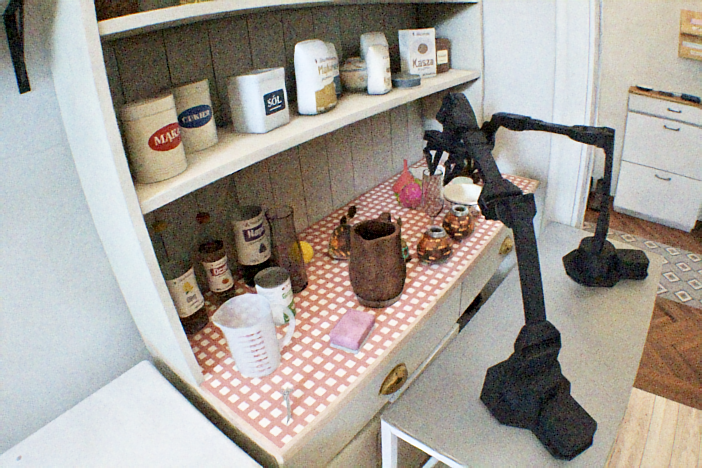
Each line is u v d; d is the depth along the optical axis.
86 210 0.783
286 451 0.638
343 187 1.392
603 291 1.083
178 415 0.718
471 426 0.781
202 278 1.042
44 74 0.632
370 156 1.463
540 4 1.189
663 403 1.398
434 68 1.316
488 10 1.322
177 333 0.707
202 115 0.778
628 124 2.534
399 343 0.849
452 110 0.938
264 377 0.788
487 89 1.478
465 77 1.329
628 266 1.105
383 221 0.938
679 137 2.293
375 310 0.939
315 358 0.825
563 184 1.421
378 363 0.801
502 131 1.516
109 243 0.758
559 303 1.071
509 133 1.500
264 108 0.831
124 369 0.938
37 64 0.614
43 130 0.664
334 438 0.777
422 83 1.220
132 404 0.740
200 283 1.040
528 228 0.765
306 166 1.232
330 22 1.140
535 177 1.505
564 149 1.362
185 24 0.809
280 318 0.911
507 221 0.781
